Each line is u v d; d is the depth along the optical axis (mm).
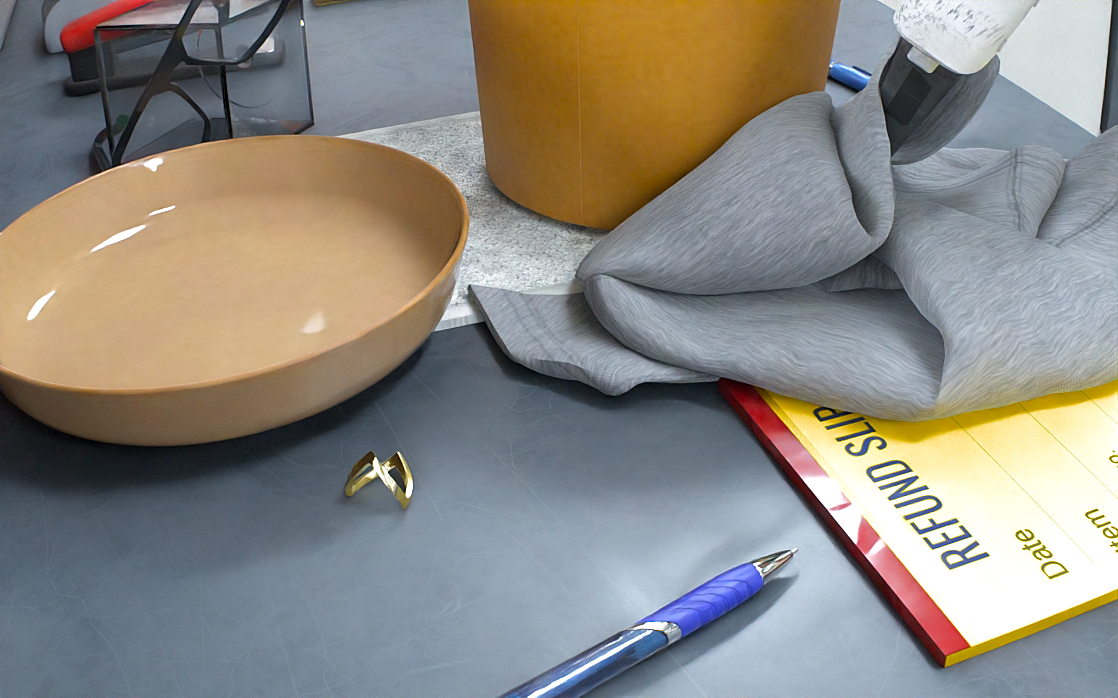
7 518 422
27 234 523
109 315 510
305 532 413
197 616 382
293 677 360
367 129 678
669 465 434
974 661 353
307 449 449
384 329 437
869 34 773
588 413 460
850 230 453
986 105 678
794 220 465
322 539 410
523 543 405
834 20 544
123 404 411
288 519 419
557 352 469
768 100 530
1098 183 530
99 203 552
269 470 440
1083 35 1831
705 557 396
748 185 473
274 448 451
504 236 562
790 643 364
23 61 831
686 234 470
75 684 358
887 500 405
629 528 409
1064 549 380
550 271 535
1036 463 416
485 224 572
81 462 448
